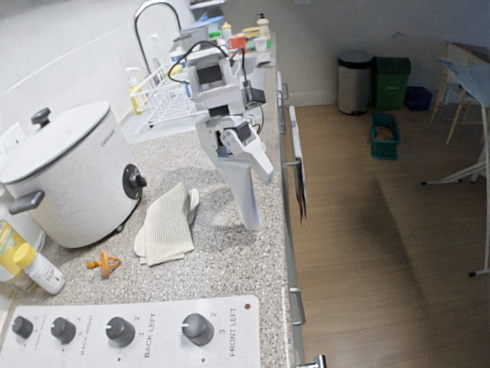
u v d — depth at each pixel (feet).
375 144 6.516
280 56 7.516
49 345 0.931
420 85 8.701
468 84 3.641
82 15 1.618
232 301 1.119
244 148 1.041
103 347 0.959
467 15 6.599
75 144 0.989
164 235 1.329
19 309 1.041
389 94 8.096
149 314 1.074
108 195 1.271
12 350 0.875
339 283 4.527
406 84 7.844
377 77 7.659
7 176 0.862
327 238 5.149
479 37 7.189
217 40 1.213
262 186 1.620
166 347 0.980
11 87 1.050
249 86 1.184
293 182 6.234
